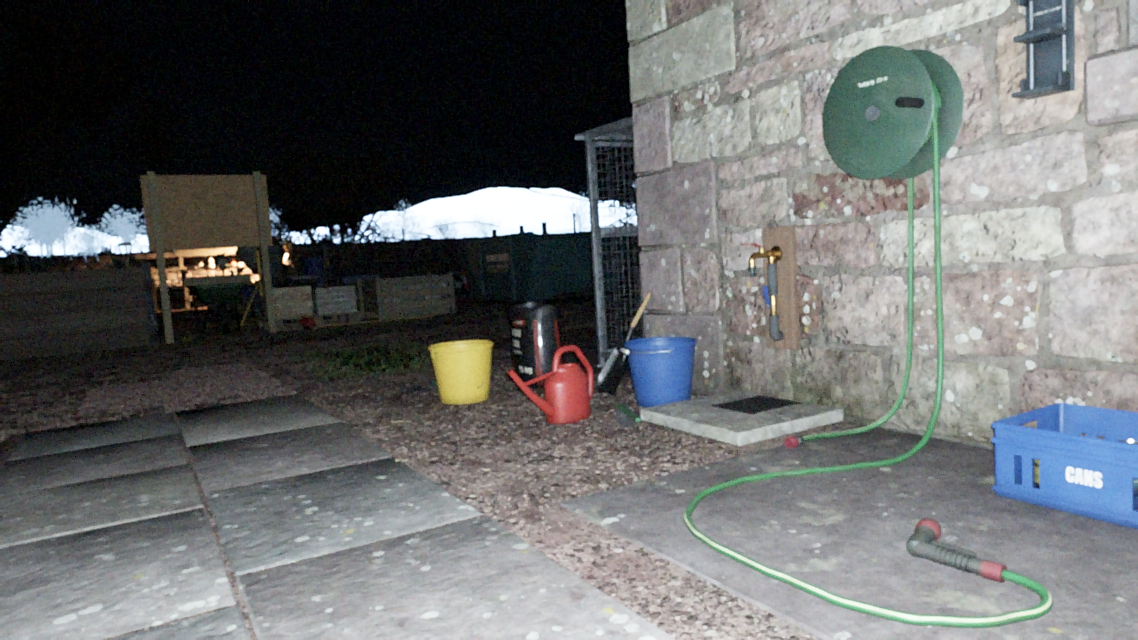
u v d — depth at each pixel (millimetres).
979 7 2110
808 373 2779
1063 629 1191
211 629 1382
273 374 4845
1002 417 2169
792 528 1680
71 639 1381
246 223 8109
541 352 3671
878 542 1573
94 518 2081
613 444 2532
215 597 1522
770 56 2786
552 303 10189
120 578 1649
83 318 7294
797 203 2745
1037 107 1997
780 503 1844
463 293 14864
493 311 9342
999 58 2075
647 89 3414
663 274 3456
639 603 1382
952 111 2141
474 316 8621
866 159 2238
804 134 2689
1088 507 1626
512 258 10394
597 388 3506
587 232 11447
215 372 5123
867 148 2231
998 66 2078
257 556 1722
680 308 3376
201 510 2091
